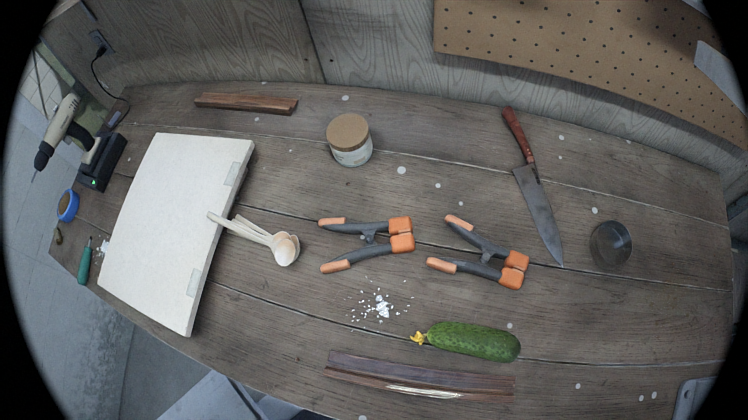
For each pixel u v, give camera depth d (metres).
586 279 0.499
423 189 0.600
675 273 0.467
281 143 0.677
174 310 0.488
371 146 0.623
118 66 0.789
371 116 0.679
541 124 0.633
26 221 0.744
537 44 0.463
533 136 0.623
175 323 0.478
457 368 0.471
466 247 0.550
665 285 0.463
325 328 0.519
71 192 0.678
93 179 0.676
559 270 0.513
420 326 0.507
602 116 0.578
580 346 0.454
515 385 0.447
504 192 0.581
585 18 0.380
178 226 0.554
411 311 0.518
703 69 0.127
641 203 0.538
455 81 0.637
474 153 0.620
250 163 0.666
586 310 0.477
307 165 0.647
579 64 0.464
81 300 1.061
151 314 0.488
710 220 0.491
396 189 0.606
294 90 0.737
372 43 0.597
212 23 0.603
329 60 0.666
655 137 0.557
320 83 0.743
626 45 0.385
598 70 0.457
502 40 0.482
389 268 0.550
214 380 0.565
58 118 0.527
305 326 0.523
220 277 0.573
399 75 0.663
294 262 0.571
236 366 0.502
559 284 0.503
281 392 0.479
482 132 0.637
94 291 0.584
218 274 0.575
